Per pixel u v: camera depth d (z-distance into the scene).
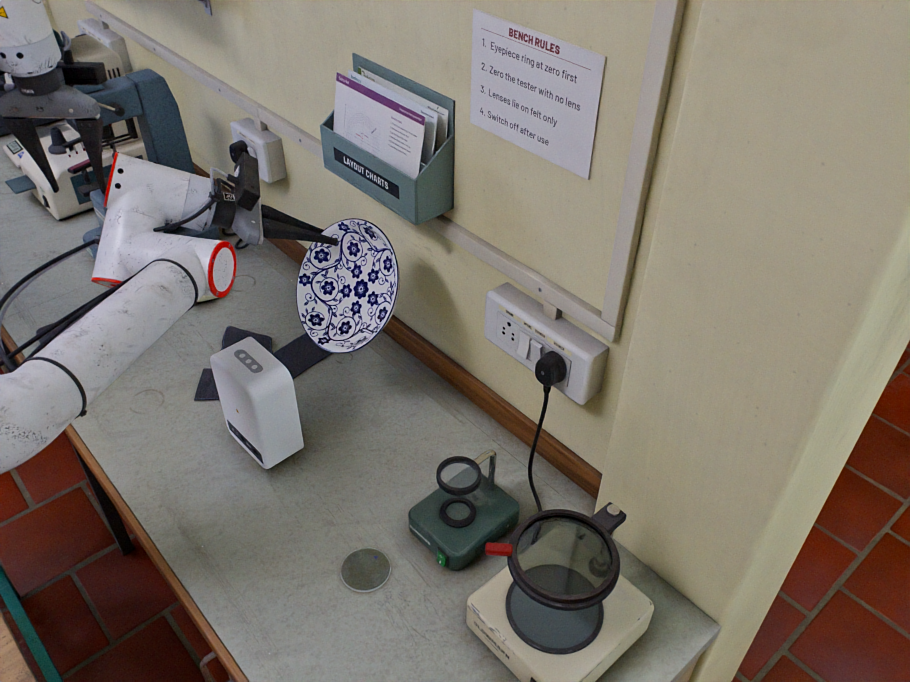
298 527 1.138
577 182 0.940
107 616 1.892
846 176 0.641
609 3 0.796
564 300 1.030
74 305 1.537
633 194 0.861
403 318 1.427
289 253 1.661
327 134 1.198
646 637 1.011
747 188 0.716
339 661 0.983
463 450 1.255
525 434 1.252
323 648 0.996
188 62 1.647
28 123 1.076
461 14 0.967
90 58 1.654
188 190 1.100
